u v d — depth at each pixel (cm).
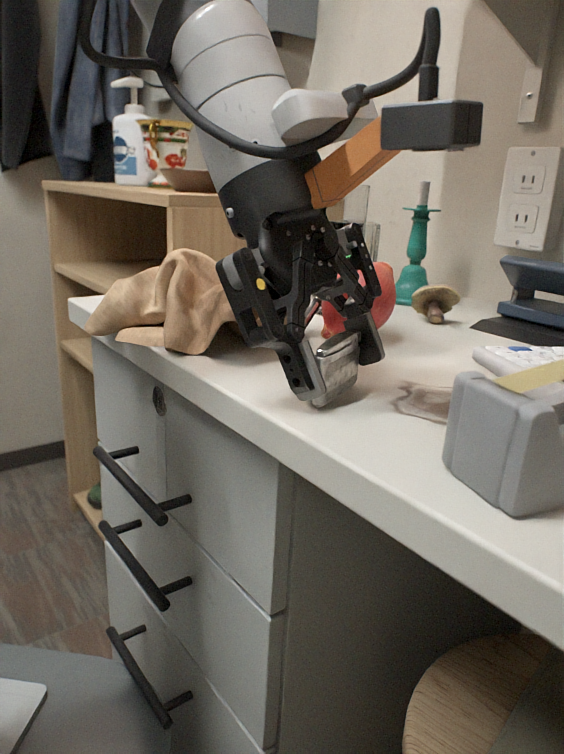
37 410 169.5
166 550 60.7
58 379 170.7
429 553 27.4
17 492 158.0
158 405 55.8
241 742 53.5
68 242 129.4
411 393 42.0
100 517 139.2
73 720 60.9
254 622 47.5
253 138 35.1
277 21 91.4
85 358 123.1
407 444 33.8
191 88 36.3
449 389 43.4
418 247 73.6
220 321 47.2
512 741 44.7
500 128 73.0
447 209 81.4
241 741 53.5
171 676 66.1
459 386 29.1
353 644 53.7
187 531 56.3
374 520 30.2
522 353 48.4
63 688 64.7
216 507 49.6
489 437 27.3
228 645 52.3
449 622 65.1
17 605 117.1
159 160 99.1
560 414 31.9
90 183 117.2
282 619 46.3
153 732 60.1
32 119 141.7
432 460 32.0
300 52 100.3
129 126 107.1
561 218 68.7
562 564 23.5
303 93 31.1
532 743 44.7
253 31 35.3
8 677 65.6
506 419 26.1
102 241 134.1
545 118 68.2
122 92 140.8
